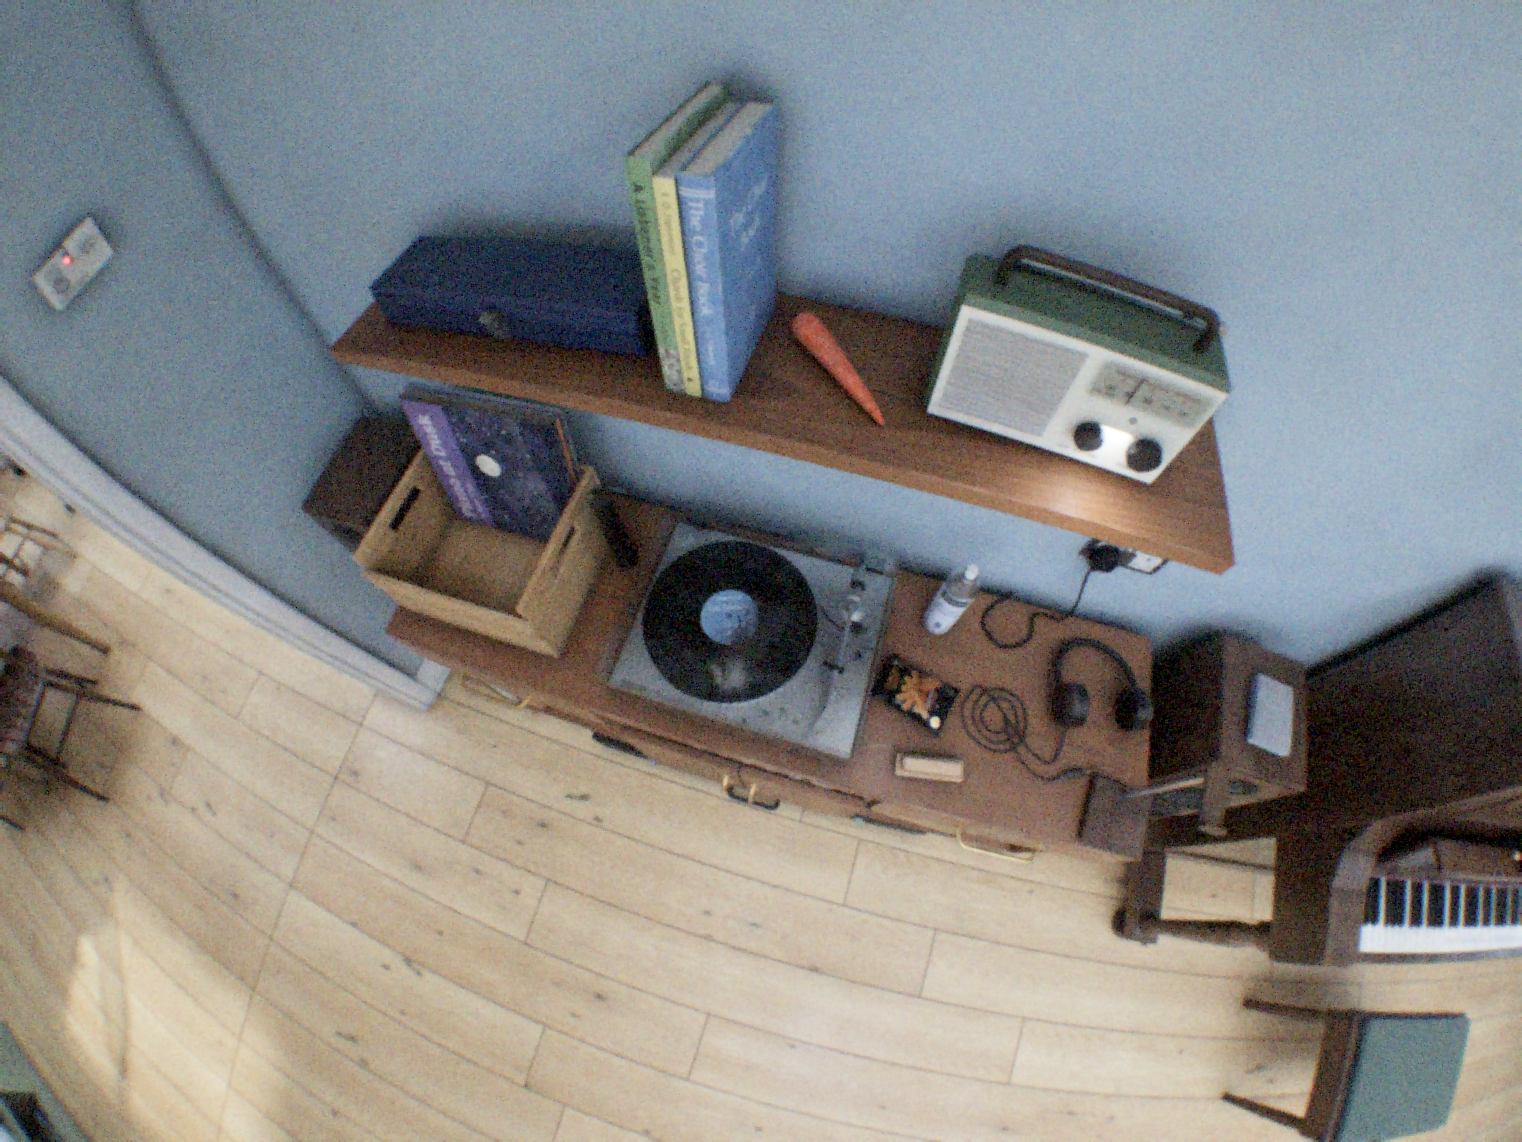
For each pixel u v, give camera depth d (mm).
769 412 584
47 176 373
